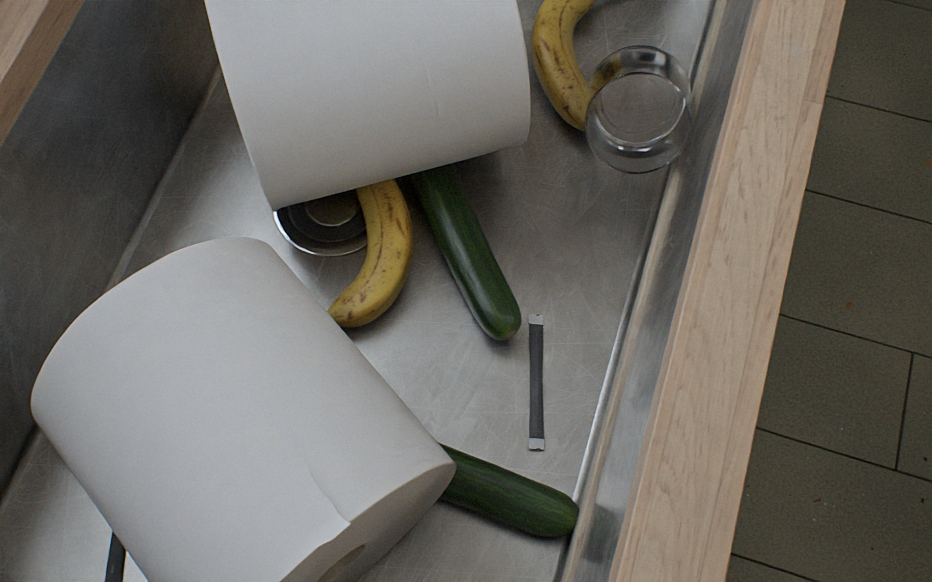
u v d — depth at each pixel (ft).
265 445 1.845
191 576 1.856
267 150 2.249
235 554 1.804
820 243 5.224
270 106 2.191
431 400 2.539
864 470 4.756
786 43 2.063
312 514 1.796
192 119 2.850
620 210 2.758
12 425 2.392
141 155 2.635
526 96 2.327
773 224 1.900
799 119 1.992
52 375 1.997
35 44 2.082
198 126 2.850
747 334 1.812
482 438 2.502
